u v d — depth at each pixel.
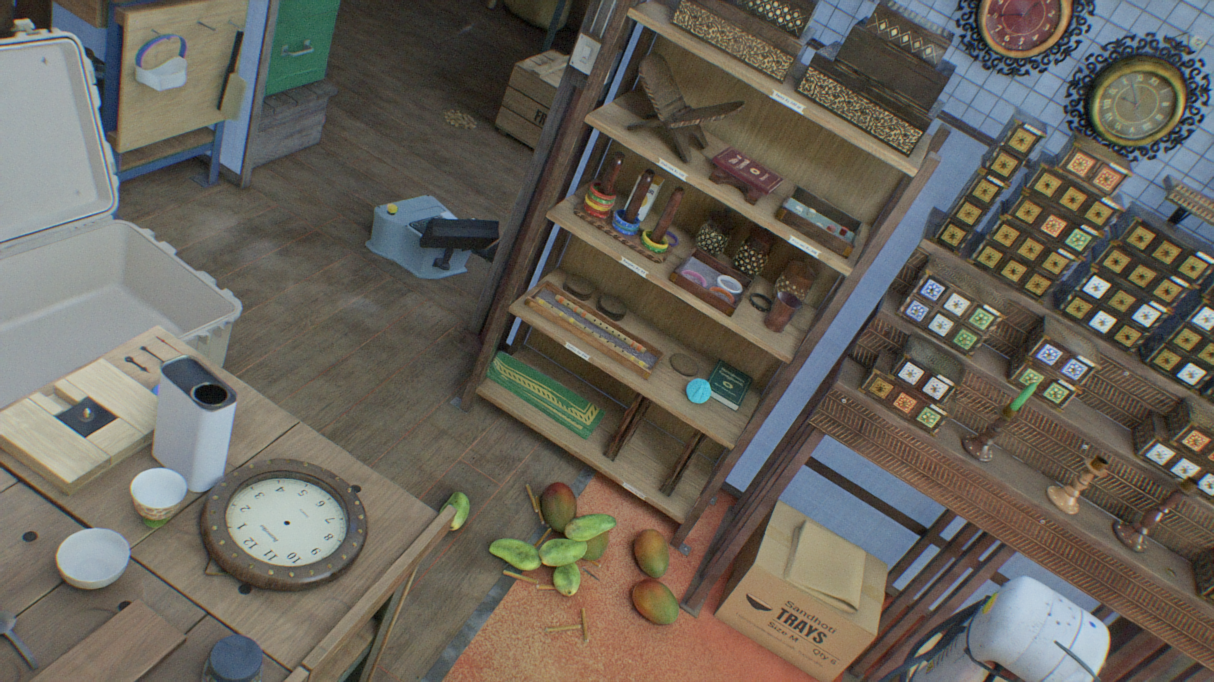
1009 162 1.966
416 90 4.397
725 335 2.708
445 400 2.848
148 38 2.519
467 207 3.764
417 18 5.080
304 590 1.274
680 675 2.403
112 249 2.555
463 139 4.201
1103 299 2.018
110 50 2.517
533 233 2.441
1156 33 1.968
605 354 2.575
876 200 2.351
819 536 2.578
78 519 1.227
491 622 2.303
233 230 3.076
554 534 2.606
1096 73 2.010
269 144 3.405
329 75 4.175
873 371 2.035
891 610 2.632
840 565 2.522
